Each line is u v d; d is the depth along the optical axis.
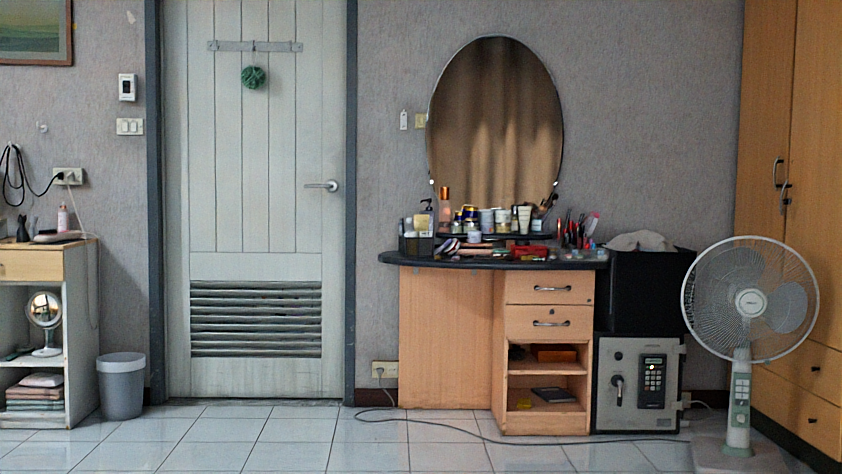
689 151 3.504
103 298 3.478
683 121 3.491
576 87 3.463
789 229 3.010
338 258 3.585
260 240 3.571
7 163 3.370
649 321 3.138
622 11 3.440
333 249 3.580
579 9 3.433
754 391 3.284
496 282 3.392
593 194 3.507
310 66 3.510
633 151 3.496
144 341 3.500
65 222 3.383
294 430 3.210
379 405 3.545
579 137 3.482
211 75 3.499
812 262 2.843
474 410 3.516
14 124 3.399
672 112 3.486
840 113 2.674
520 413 3.169
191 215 3.551
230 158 3.534
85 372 3.324
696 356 3.588
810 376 2.847
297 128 3.532
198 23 3.478
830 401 2.716
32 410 3.197
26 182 3.365
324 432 3.191
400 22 3.413
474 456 2.943
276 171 3.546
